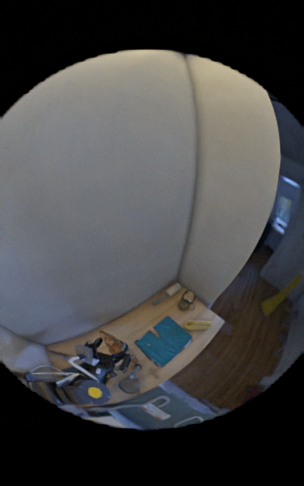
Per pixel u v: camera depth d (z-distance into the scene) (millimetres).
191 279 632
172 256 539
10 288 111
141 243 359
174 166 287
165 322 500
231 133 170
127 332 455
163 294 663
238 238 324
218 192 329
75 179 161
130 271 393
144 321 514
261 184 185
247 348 530
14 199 88
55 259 200
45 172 114
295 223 643
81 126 104
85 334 405
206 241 458
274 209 2158
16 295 128
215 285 482
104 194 215
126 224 289
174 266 618
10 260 110
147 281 507
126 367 135
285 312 576
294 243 719
